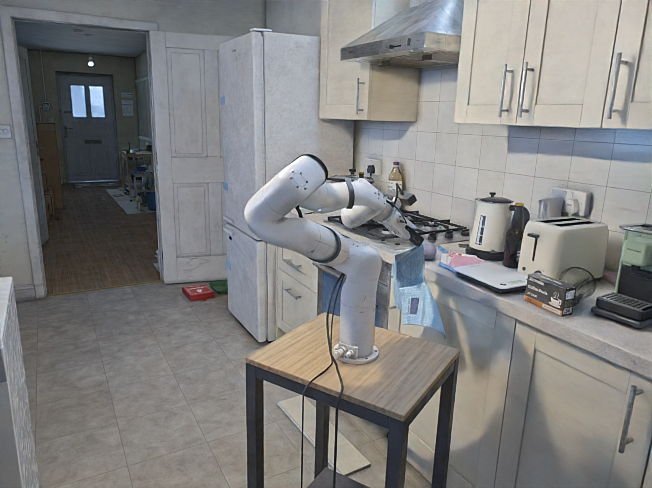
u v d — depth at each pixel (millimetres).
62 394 2500
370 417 1134
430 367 1295
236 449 2127
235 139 2991
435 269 1693
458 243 2059
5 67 3328
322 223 2371
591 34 1410
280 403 2448
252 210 1129
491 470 1559
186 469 1999
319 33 3363
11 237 3573
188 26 3834
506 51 1670
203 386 2610
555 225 1533
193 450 2113
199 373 2739
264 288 2959
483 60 1760
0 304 1445
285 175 1075
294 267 2730
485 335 1535
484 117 1772
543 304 1361
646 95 1298
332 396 1184
